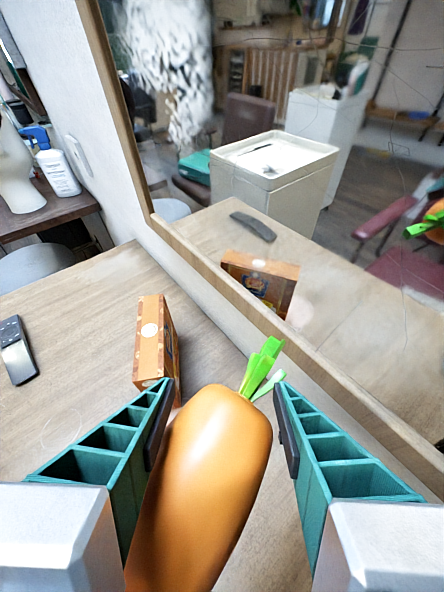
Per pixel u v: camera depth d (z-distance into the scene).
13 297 0.537
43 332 0.473
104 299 0.524
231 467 0.075
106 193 0.677
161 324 0.322
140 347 0.300
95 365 0.424
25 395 0.394
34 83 0.708
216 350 0.435
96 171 0.639
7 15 0.564
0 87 0.836
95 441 0.069
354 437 0.272
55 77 0.506
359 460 0.059
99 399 0.385
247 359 0.421
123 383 0.401
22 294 0.543
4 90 0.844
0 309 0.516
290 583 0.255
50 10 0.355
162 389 0.090
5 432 0.359
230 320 0.399
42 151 0.779
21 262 1.037
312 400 0.308
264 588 0.253
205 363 0.419
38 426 0.362
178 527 0.068
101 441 0.071
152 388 0.091
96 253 1.931
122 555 0.057
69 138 0.655
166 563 0.066
